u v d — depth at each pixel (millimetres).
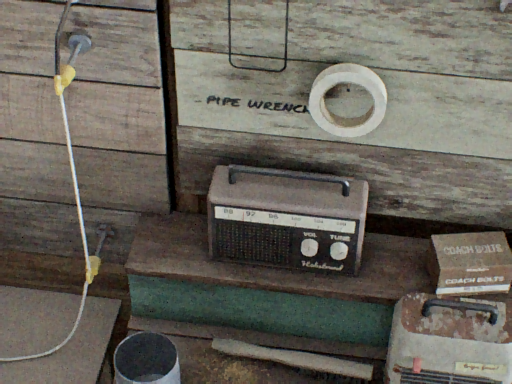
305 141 1623
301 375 1715
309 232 1623
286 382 1710
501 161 1593
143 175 1728
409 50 1473
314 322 1746
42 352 1896
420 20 1435
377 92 1480
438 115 1548
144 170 1719
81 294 2154
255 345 1717
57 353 1894
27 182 1781
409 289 1670
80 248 1883
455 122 1553
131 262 1704
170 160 1848
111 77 1588
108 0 1488
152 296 1760
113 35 1531
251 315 1758
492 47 1449
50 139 1700
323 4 1440
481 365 1530
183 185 1731
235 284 1688
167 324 1795
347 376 1697
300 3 1444
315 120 1524
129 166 1718
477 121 1545
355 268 1668
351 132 1527
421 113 1550
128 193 1764
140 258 1711
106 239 1855
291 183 1628
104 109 1637
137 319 1802
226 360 1741
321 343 1769
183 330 1786
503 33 1431
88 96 1622
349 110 1566
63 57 1574
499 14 1410
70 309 1970
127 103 1621
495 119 1538
